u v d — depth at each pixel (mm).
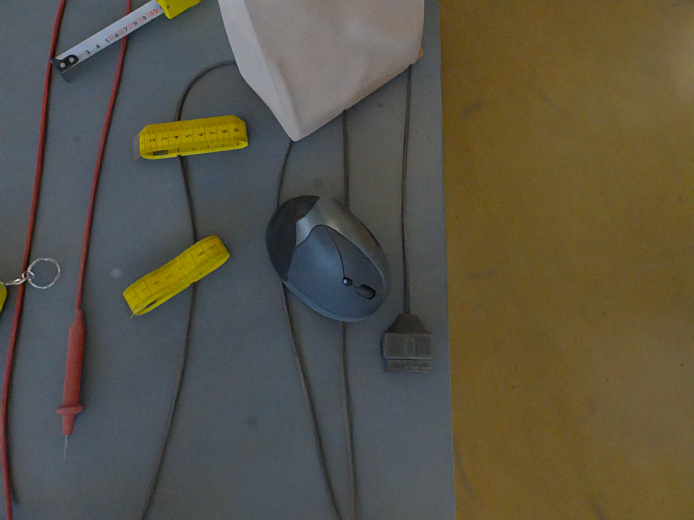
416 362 333
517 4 1291
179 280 341
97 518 323
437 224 375
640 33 1271
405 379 346
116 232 371
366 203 379
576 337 1077
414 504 326
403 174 381
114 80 400
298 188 381
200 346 351
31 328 353
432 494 328
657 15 1284
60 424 337
